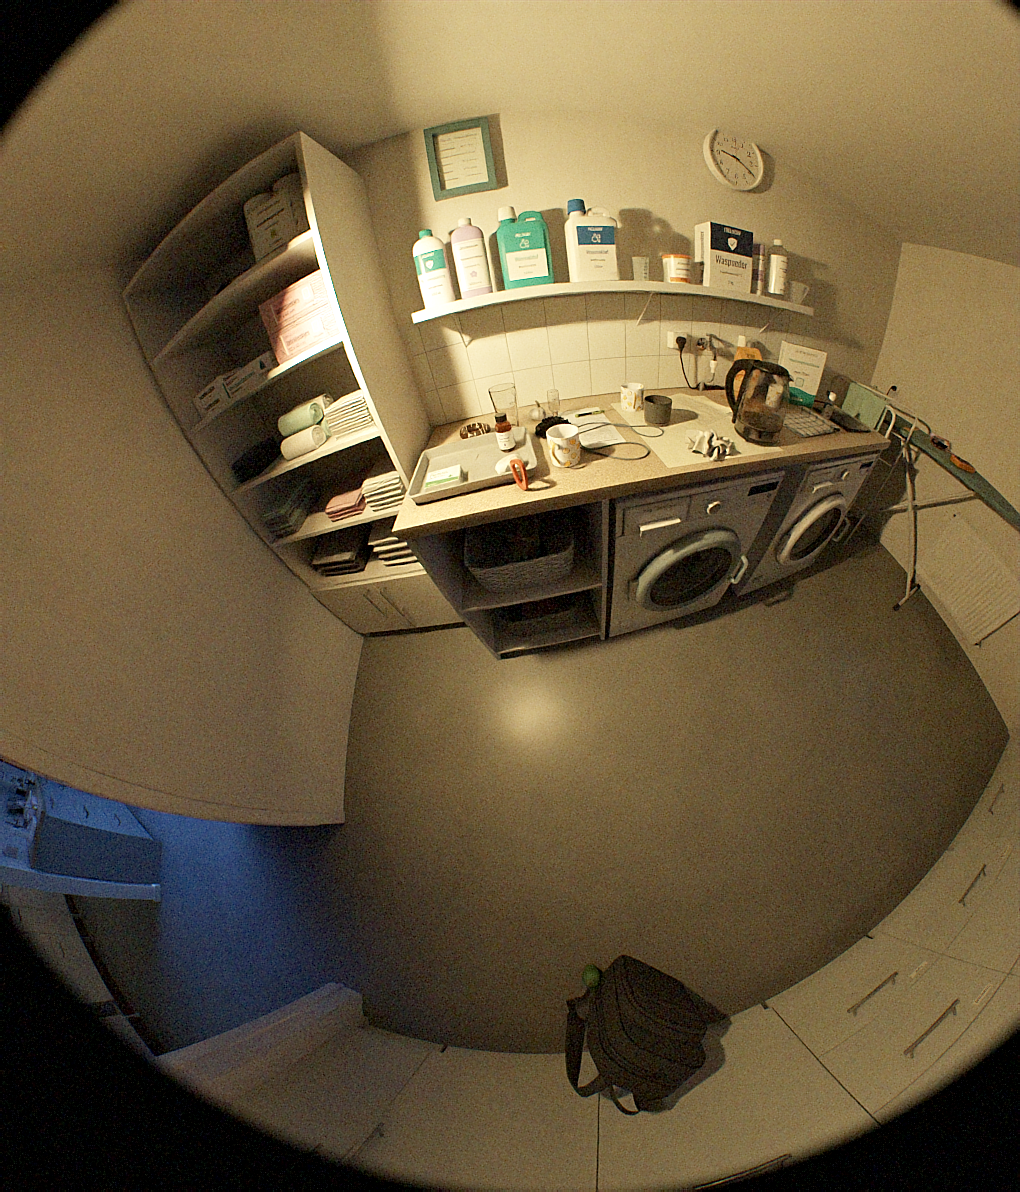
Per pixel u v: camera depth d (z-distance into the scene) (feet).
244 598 2.095
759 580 4.080
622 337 3.081
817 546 3.618
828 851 1.129
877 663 2.734
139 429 0.792
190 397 1.334
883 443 2.365
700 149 1.375
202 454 1.592
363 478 3.038
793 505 2.854
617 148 1.446
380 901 1.180
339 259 1.265
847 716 2.383
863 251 1.943
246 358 1.945
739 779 2.319
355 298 1.591
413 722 3.307
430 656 4.147
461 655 4.154
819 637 3.439
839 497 2.859
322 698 2.865
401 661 4.072
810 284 2.552
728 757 2.577
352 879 1.321
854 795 1.524
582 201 1.613
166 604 1.037
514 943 1.006
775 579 4.298
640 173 1.671
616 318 2.906
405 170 1.297
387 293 2.169
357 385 2.753
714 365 3.113
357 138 0.783
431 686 3.757
